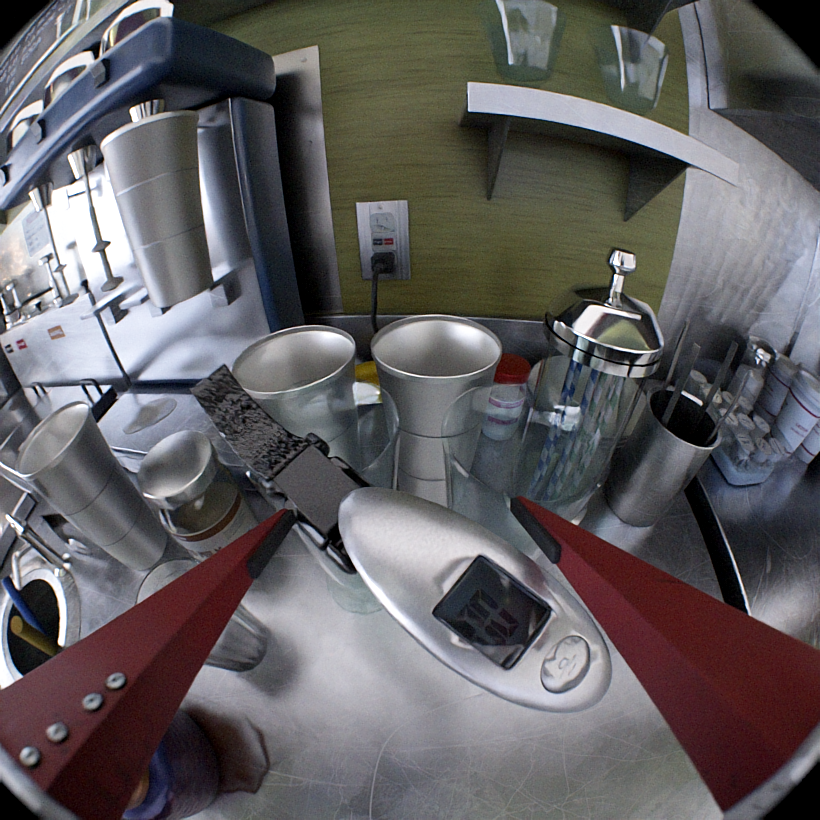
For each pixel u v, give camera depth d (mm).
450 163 344
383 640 236
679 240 341
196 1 112
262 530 79
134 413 409
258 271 335
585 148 297
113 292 351
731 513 276
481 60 241
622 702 164
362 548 78
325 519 94
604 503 322
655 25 101
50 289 413
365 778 143
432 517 80
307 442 114
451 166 346
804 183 160
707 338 428
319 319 499
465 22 203
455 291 461
